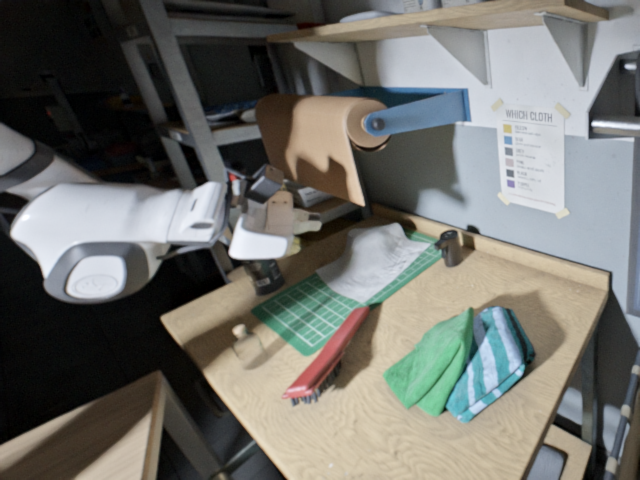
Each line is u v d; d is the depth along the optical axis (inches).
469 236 38.34
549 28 20.17
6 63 104.24
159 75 67.71
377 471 17.10
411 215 43.34
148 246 16.65
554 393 21.42
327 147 25.23
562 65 27.32
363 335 26.16
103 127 125.12
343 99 25.00
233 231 33.35
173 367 56.55
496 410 20.35
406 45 35.10
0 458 16.97
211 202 17.08
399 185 43.99
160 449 43.87
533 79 29.03
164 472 41.25
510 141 32.35
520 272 34.23
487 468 17.27
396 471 17.11
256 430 19.00
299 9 42.57
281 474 36.61
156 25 26.73
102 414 19.41
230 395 21.08
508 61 29.65
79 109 119.25
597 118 15.18
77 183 15.07
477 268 34.96
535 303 29.76
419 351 23.56
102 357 58.32
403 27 24.62
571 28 23.26
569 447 37.53
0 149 12.96
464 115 33.64
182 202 17.26
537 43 27.75
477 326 24.28
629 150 26.93
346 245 36.81
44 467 16.63
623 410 26.04
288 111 27.06
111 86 117.91
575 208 31.33
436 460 17.64
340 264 34.92
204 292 70.60
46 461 16.90
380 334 26.28
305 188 43.19
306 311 28.58
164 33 27.22
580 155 29.24
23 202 130.92
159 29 26.92
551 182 31.58
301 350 24.56
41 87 98.20
